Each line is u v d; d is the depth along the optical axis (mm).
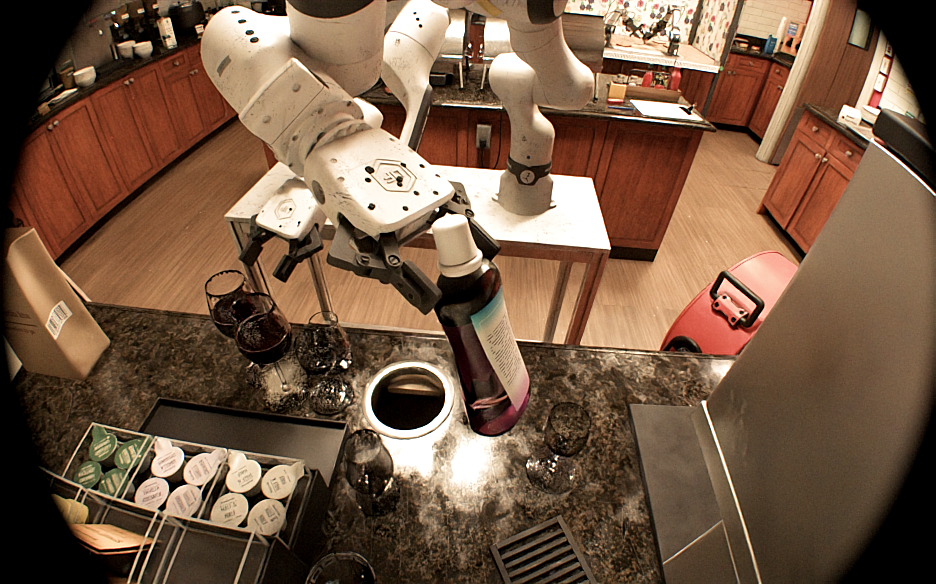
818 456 289
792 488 311
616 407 728
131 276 2247
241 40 344
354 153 342
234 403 694
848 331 275
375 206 321
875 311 251
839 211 290
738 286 1247
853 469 251
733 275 1362
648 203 2307
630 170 2185
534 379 766
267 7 4436
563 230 1083
